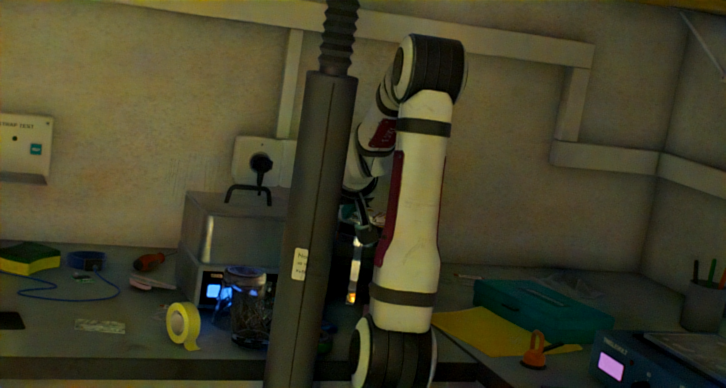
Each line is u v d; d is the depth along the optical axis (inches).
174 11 72.70
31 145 71.21
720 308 76.35
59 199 74.10
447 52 43.60
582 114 87.57
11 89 71.28
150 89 74.57
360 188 57.18
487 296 73.00
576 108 85.76
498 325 70.46
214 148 77.19
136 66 73.86
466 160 84.74
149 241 77.09
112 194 75.34
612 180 90.14
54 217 74.27
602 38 86.57
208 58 75.51
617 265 92.39
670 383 56.17
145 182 75.98
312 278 43.14
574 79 85.07
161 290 67.34
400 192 43.94
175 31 74.25
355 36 77.75
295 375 43.90
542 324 68.65
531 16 83.82
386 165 55.13
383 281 43.87
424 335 44.55
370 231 57.21
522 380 61.12
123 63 73.49
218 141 77.18
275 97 77.93
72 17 71.60
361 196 57.14
